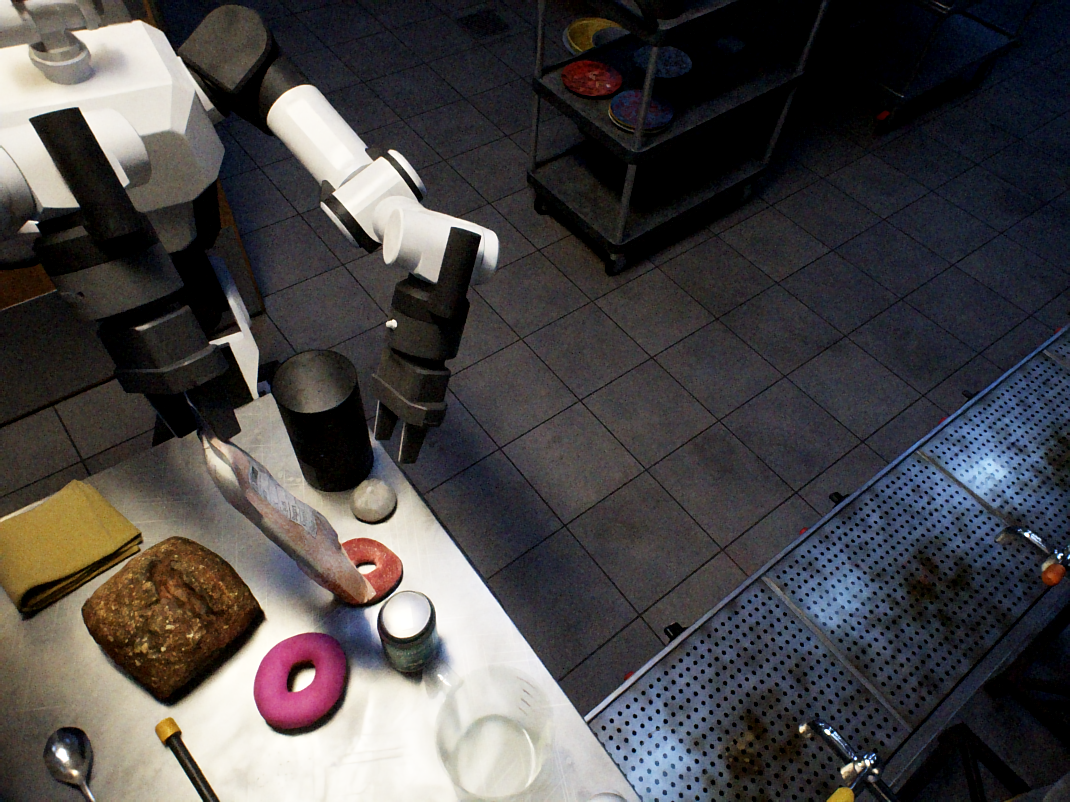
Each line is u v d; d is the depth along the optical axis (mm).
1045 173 3131
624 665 1794
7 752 843
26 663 897
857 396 2353
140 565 890
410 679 912
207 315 1313
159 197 1062
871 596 1458
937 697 1356
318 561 733
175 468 1058
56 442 2038
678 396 2296
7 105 929
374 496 1012
